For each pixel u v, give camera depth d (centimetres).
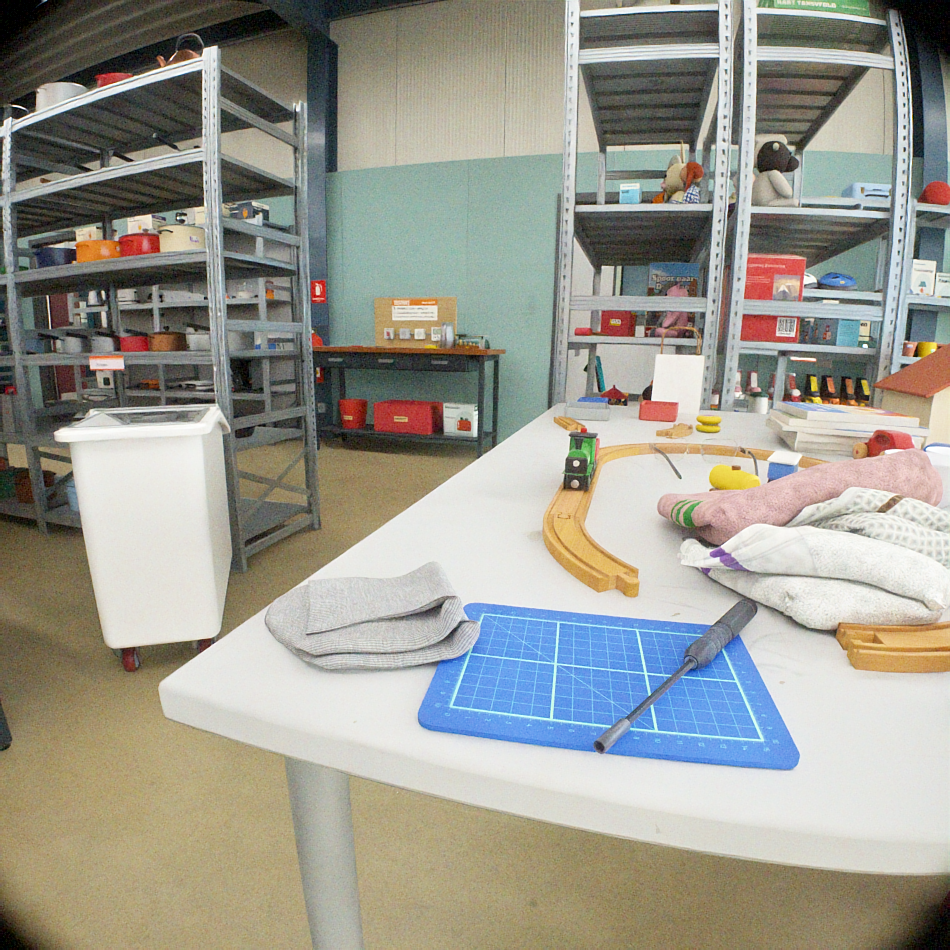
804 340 193.5
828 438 97.5
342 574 43.7
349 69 473.3
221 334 201.7
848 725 26.0
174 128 246.0
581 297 173.1
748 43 142.7
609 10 152.7
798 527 39.8
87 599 195.5
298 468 411.3
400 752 25.0
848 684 29.4
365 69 469.4
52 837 95.1
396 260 496.3
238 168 214.5
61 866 89.0
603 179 276.7
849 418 96.4
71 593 199.4
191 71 181.7
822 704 27.8
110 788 109.9
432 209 476.4
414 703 28.2
